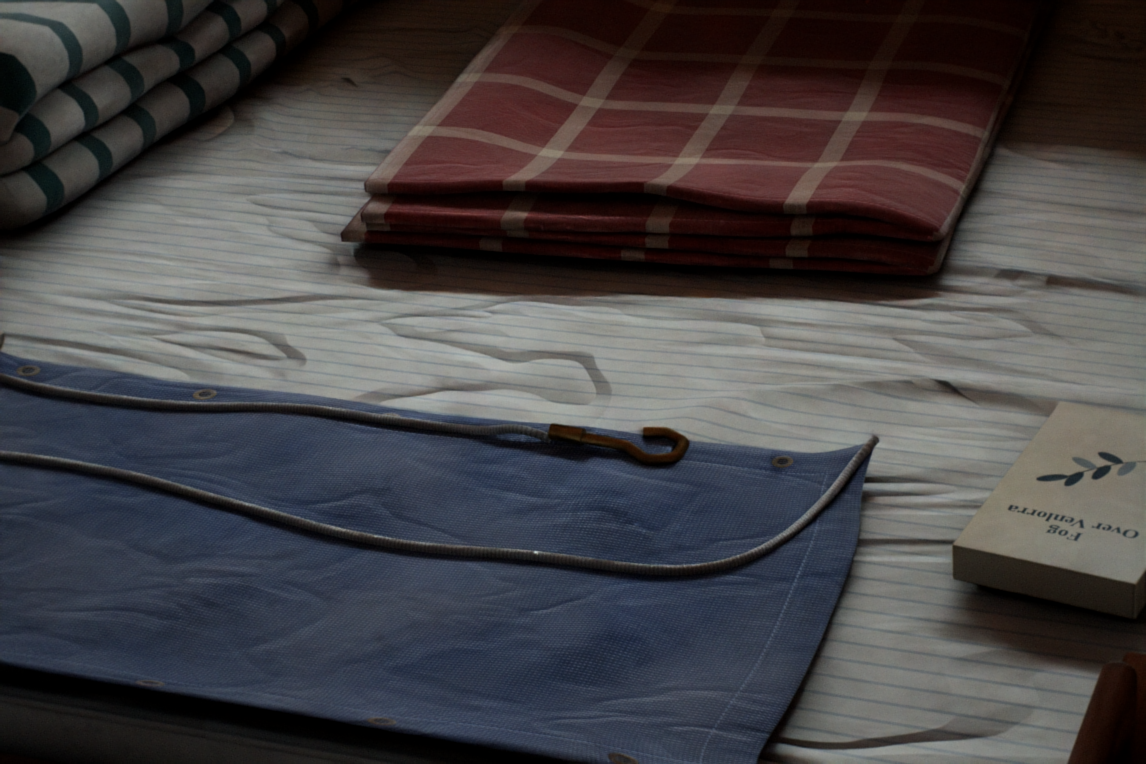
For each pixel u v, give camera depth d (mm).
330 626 1592
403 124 2285
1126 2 2428
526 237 2010
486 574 1625
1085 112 2199
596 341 1904
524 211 2008
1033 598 1570
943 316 1888
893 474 1703
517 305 1965
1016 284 1926
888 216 1934
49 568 1676
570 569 1622
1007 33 2288
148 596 1631
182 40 2273
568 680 1519
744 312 1919
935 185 1997
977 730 1468
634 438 1752
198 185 2200
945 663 1522
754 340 1879
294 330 1957
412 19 2514
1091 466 1632
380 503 1704
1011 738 1459
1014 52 2256
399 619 1591
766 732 1455
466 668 1541
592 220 1986
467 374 1876
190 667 1565
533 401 1834
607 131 2149
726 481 1694
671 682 1510
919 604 1575
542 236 2005
